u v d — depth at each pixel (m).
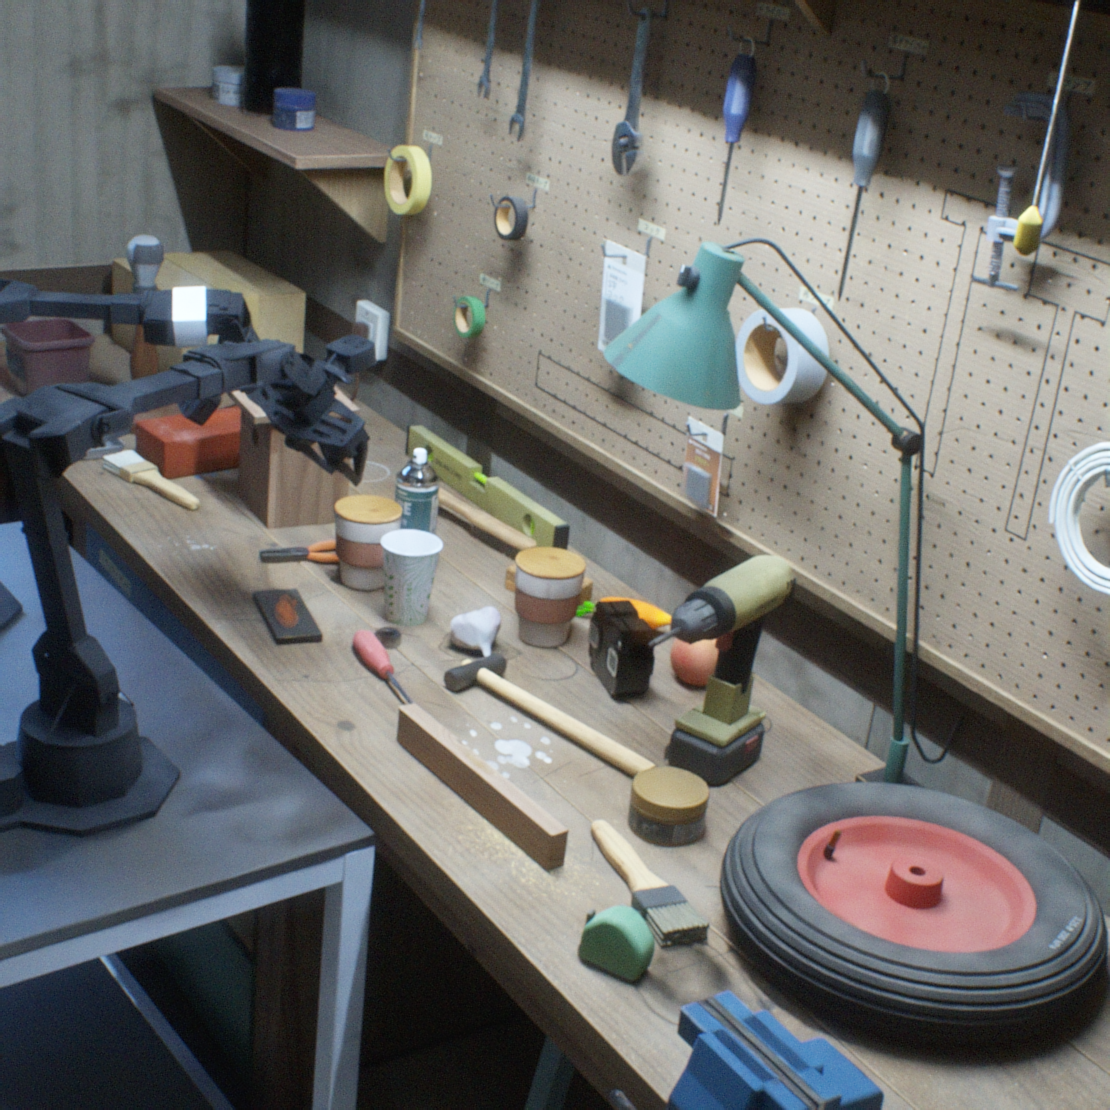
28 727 1.877
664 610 2.439
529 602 2.258
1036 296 1.767
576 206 2.422
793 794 1.856
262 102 3.002
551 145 2.446
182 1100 2.196
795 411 2.098
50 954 1.707
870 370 1.981
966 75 1.802
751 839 1.768
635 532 2.469
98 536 2.620
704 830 1.922
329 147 2.838
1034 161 1.745
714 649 2.196
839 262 1.998
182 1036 2.784
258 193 3.353
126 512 2.561
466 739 2.052
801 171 2.029
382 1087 2.447
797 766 2.070
